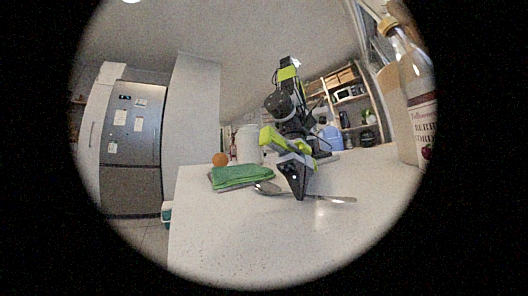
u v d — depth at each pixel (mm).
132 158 826
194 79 1534
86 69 927
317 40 1501
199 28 1197
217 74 1789
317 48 1681
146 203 740
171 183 976
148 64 1588
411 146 101
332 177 194
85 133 601
